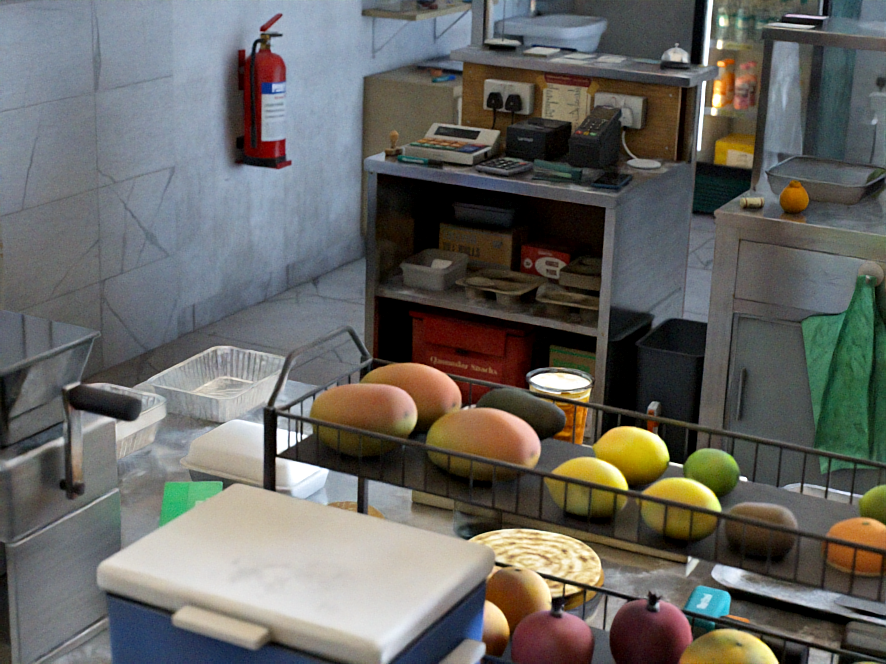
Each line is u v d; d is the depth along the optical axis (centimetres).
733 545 155.0
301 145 618.1
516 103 482.4
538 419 175.0
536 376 230.3
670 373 448.3
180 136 549.6
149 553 153.2
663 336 471.4
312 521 161.2
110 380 525.9
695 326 473.3
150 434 245.6
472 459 163.3
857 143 776.5
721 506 166.1
